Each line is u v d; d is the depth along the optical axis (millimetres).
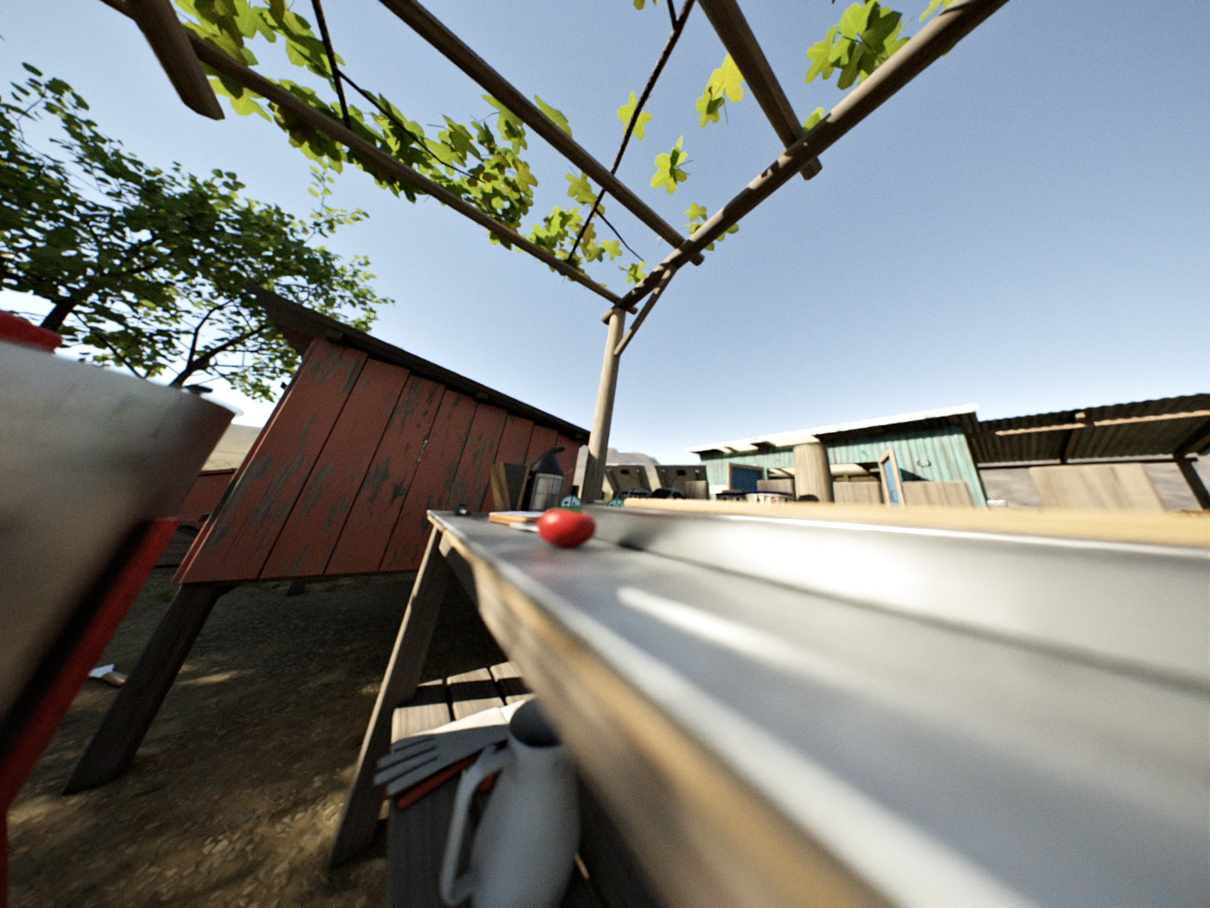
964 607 119
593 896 316
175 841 513
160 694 661
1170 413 2782
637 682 75
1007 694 71
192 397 382
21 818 531
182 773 631
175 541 2073
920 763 51
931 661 90
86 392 300
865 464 5968
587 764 132
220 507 759
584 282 1365
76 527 307
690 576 186
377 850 520
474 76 723
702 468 3581
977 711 63
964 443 3448
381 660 1103
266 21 742
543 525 259
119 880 459
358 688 940
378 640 1249
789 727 57
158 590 1628
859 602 147
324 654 1117
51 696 311
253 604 1529
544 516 268
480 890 283
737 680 73
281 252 2071
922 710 66
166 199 2055
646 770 109
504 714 556
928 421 3770
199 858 492
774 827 50
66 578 308
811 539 166
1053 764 53
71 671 320
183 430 381
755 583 179
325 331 948
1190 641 85
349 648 1171
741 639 97
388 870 330
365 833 521
